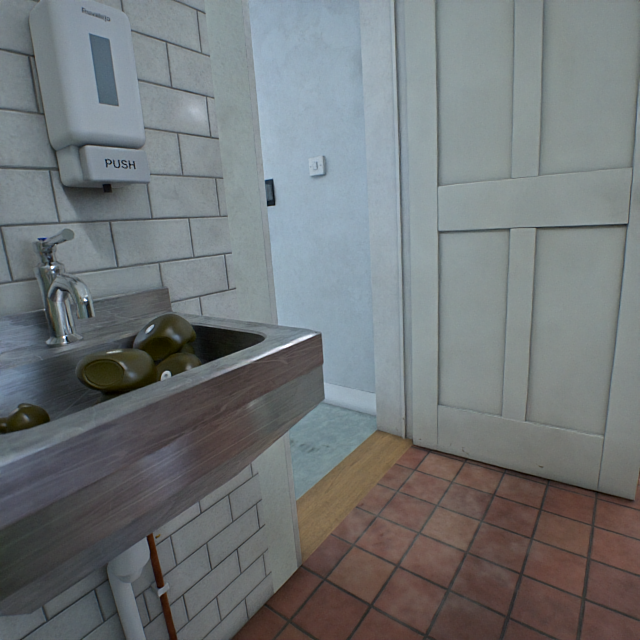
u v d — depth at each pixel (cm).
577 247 123.9
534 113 120.9
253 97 86.1
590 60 110.8
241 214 86.6
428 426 168.0
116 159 54.5
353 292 197.6
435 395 162.8
